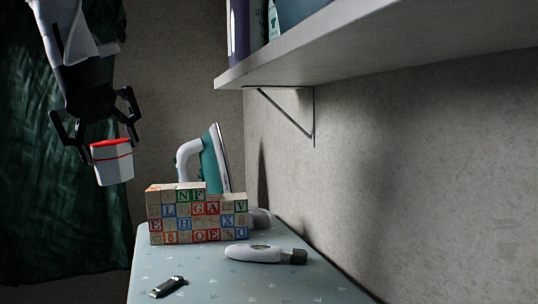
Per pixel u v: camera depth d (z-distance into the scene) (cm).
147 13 104.3
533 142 26.0
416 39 24.1
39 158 90.9
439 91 35.8
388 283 46.4
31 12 85.1
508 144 28.3
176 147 112.6
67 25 43.6
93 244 99.9
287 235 70.2
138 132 107.7
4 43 84.1
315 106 64.7
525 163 26.8
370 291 50.7
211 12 111.5
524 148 26.8
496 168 29.7
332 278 51.2
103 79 48.5
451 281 35.4
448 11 16.9
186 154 90.6
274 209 92.9
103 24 92.6
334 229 60.7
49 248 94.2
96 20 91.6
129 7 102.1
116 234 101.0
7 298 97.7
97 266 101.1
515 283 27.8
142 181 109.9
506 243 28.8
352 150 53.3
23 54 85.3
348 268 56.8
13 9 83.3
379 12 17.5
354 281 55.1
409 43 25.6
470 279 32.9
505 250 28.9
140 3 103.2
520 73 26.6
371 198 49.3
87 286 107.0
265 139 96.5
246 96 113.6
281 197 86.7
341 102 55.6
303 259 56.0
